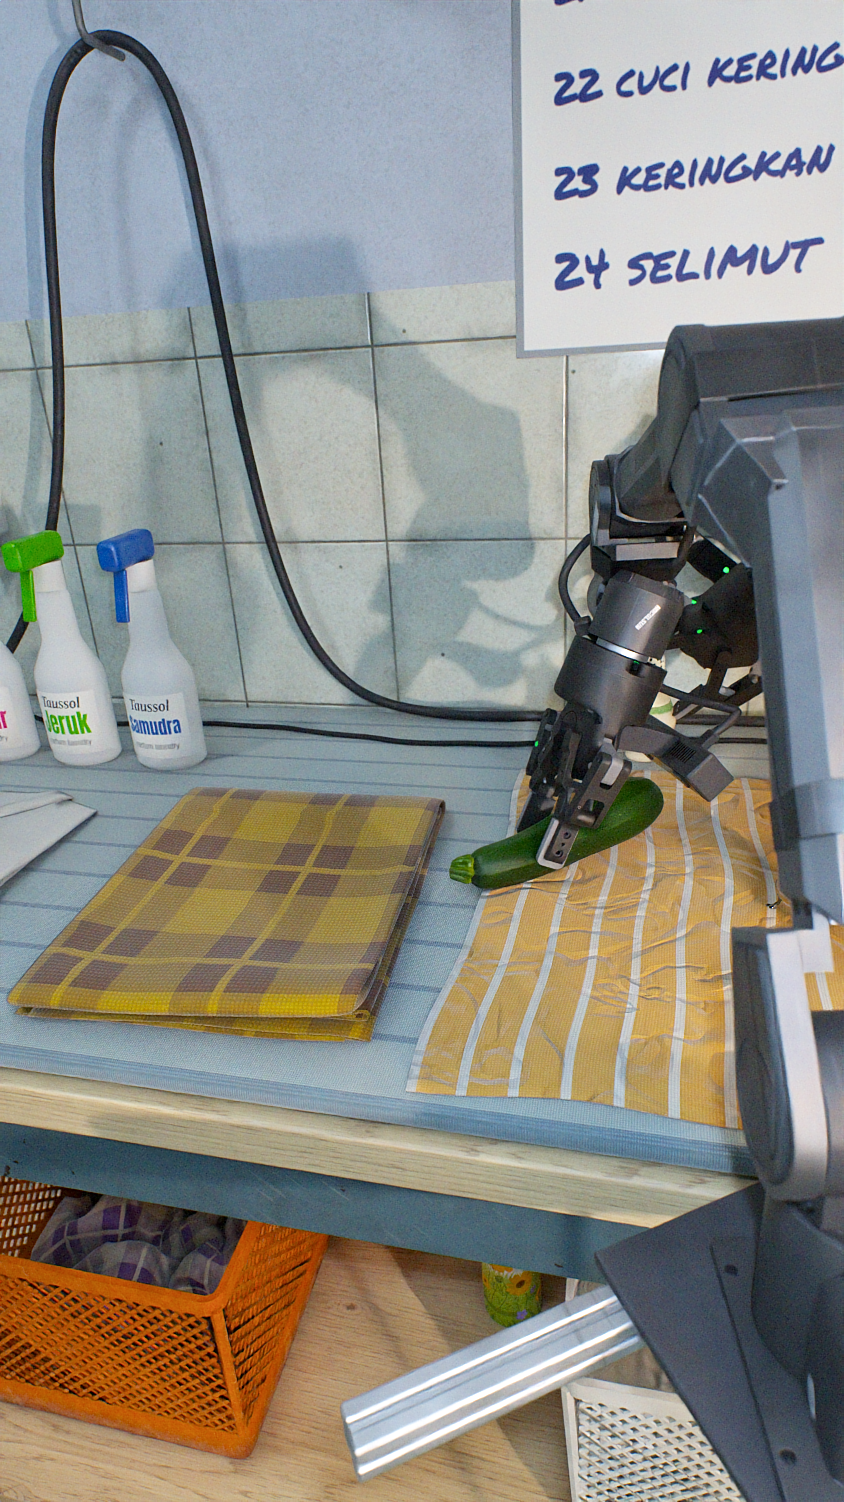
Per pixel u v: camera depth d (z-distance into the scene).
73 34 0.874
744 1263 0.380
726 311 0.840
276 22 0.831
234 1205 0.578
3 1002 0.619
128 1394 0.833
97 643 1.154
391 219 0.876
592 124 0.805
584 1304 0.380
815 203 0.791
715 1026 0.555
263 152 0.878
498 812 0.828
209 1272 0.938
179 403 1.000
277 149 0.874
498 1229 0.530
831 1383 0.304
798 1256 0.317
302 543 1.034
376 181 0.865
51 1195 1.131
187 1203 0.589
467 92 0.819
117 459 1.045
